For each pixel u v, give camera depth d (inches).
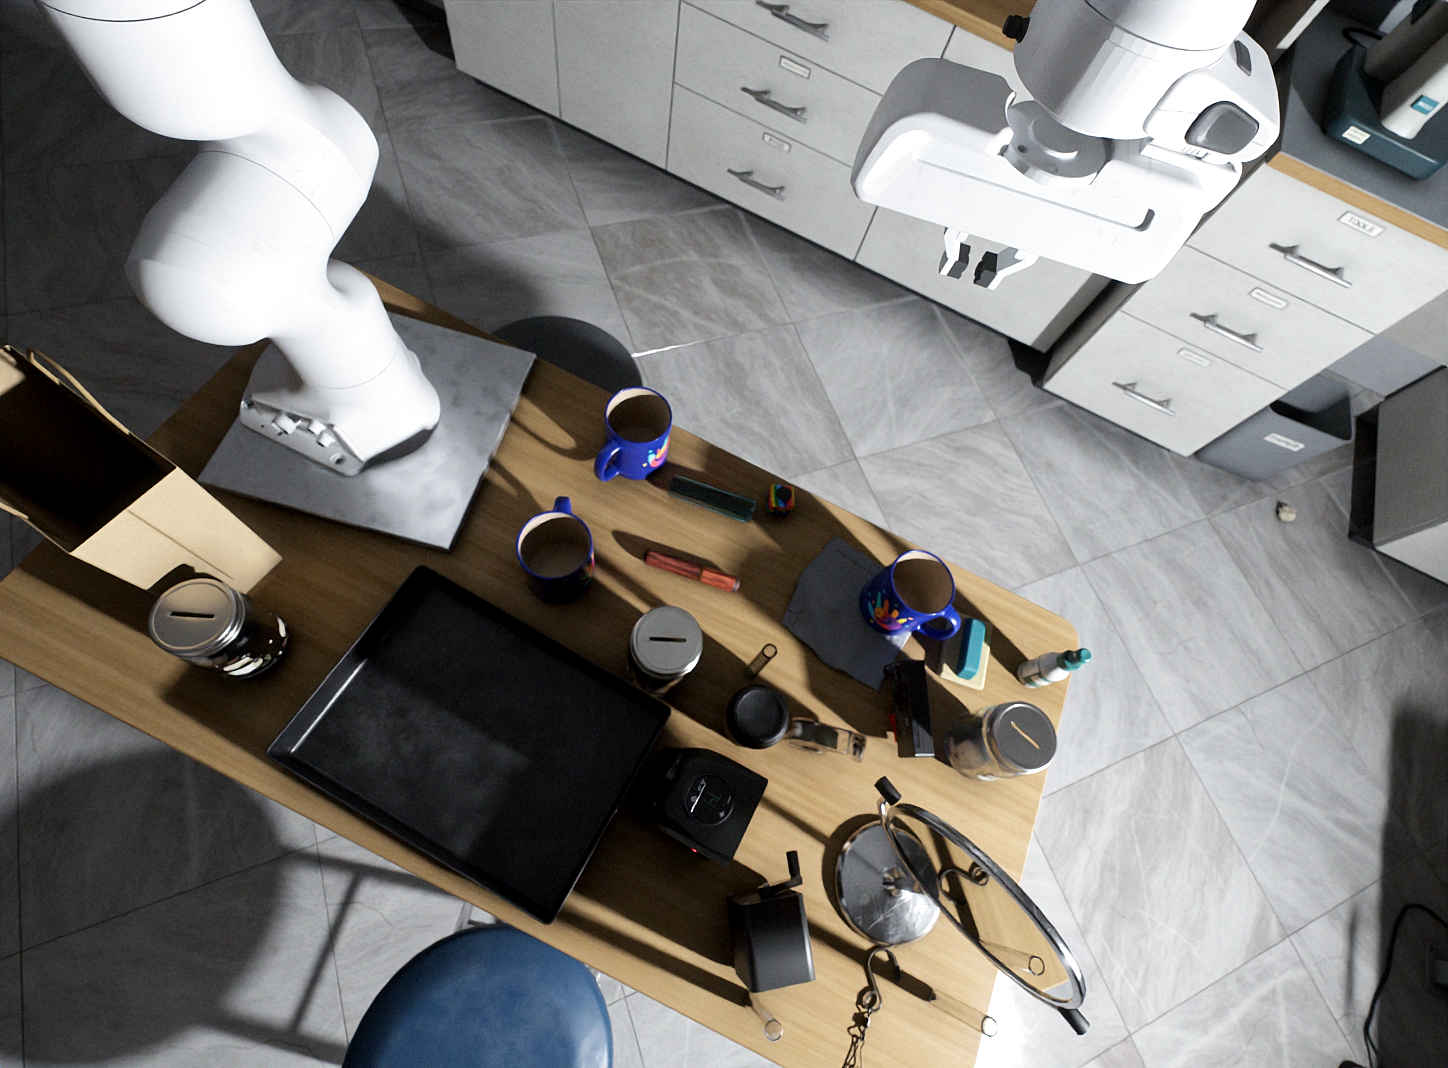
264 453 33.88
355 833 28.88
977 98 15.46
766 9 62.85
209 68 17.95
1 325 65.08
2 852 49.90
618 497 36.74
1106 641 71.28
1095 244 17.25
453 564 33.92
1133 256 17.31
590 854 28.44
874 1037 29.09
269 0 87.11
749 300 81.02
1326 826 67.35
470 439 35.96
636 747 31.87
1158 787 66.09
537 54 76.85
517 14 73.86
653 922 29.40
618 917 29.26
